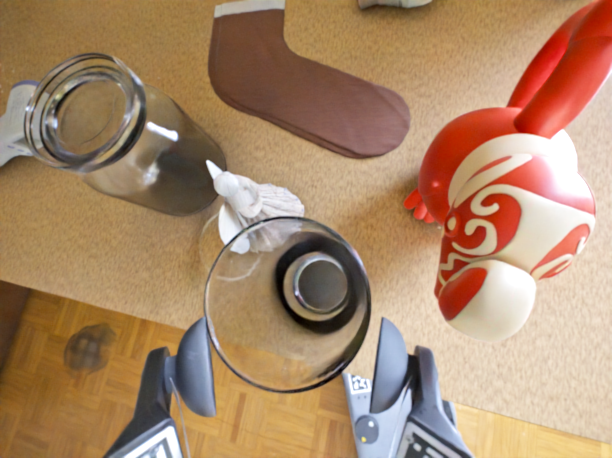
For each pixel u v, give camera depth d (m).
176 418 1.007
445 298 0.126
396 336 0.107
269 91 0.327
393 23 0.324
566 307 0.243
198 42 0.364
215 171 0.232
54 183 0.357
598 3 0.121
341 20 0.336
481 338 0.117
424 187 0.195
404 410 0.760
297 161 0.309
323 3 0.344
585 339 0.236
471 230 0.122
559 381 0.233
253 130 0.326
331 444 0.914
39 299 1.192
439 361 0.250
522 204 0.108
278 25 0.345
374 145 0.294
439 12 0.317
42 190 0.358
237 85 0.336
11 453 1.080
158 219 0.323
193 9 0.376
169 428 0.078
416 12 0.322
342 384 0.943
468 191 0.129
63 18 0.413
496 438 0.847
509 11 0.304
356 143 0.298
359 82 0.312
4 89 0.404
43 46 0.408
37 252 0.341
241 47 0.346
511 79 0.289
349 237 0.284
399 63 0.313
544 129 0.144
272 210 0.255
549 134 0.146
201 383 0.092
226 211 0.218
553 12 0.296
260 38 0.344
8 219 0.357
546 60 0.169
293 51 0.338
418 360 0.105
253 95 0.330
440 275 0.152
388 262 0.273
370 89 0.307
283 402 0.961
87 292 0.319
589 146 0.265
